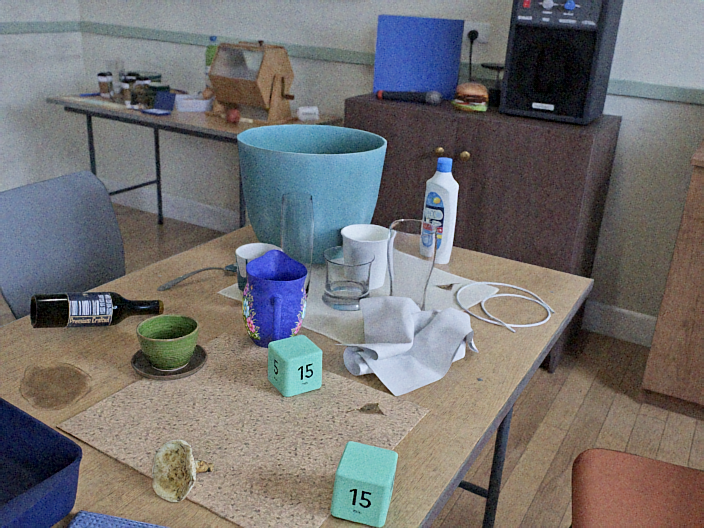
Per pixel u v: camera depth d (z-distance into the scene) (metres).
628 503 1.215
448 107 2.483
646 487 1.258
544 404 2.299
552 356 2.462
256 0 3.167
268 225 1.356
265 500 0.765
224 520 0.738
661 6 2.366
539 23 2.234
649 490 1.251
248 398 0.947
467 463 0.854
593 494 1.233
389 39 2.624
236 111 2.791
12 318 2.659
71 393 0.941
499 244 2.415
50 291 1.699
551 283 1.387
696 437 2.170
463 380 1.027
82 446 0.839
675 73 2.404
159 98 2.969
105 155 3.982
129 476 0.794
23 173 3.685
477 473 1.953
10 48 3.461
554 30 2.218
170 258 1.403
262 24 3.189
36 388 0.948
